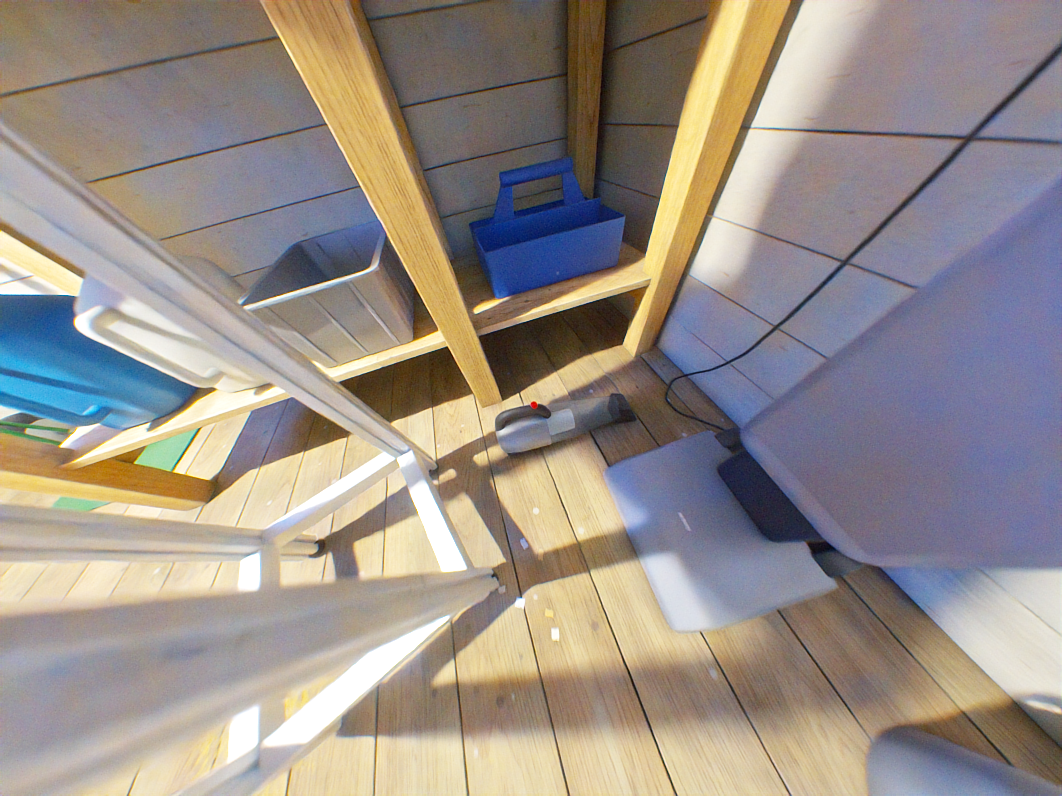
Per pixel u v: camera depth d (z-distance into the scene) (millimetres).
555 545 468
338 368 493
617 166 646
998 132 198
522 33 516
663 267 509
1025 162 192
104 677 64
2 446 385
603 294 543
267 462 679
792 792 275
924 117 227
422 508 405
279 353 253
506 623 406
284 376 271
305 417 769
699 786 287
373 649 165
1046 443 121
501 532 494
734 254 443
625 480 470
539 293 566
